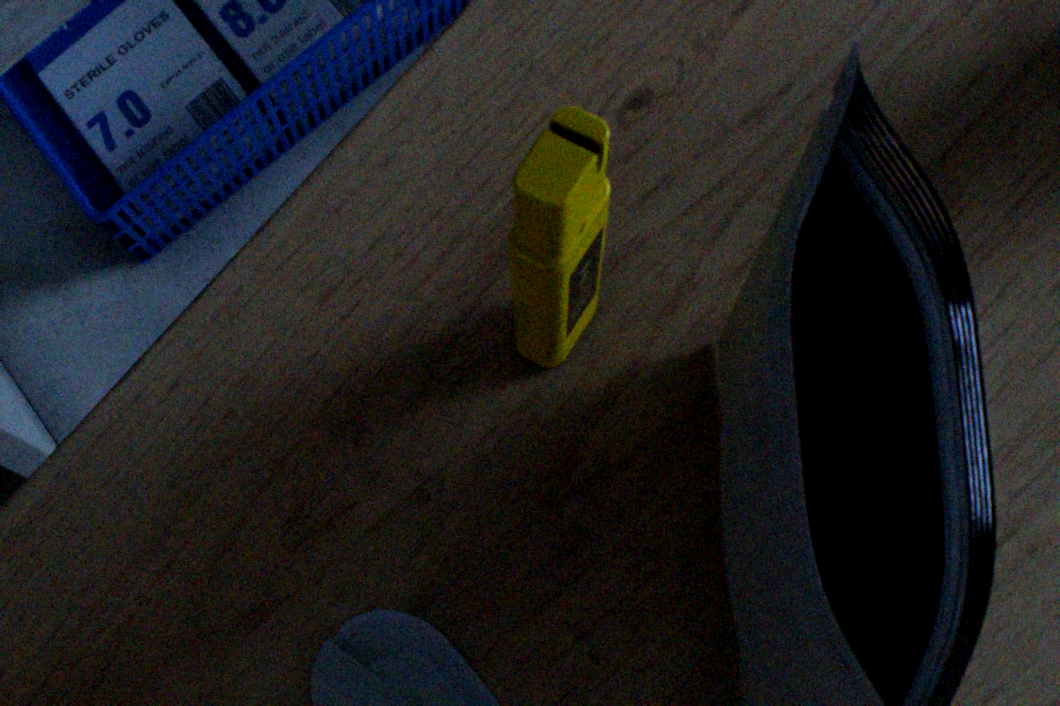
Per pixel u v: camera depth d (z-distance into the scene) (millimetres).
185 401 524
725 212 478
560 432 483
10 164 1159
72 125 1144
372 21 987
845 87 271
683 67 489
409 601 490
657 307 480
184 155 987
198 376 524
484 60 509
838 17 476
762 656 350
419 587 490
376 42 1020
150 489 524
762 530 307
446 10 1045
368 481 500
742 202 477
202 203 1102
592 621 472
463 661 481
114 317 1113
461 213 504
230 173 1091
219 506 515
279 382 515
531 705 474
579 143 358
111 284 1118
